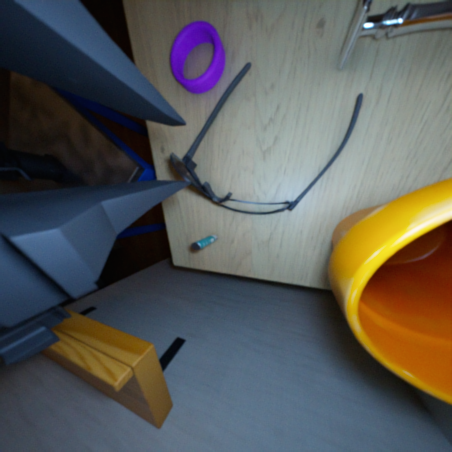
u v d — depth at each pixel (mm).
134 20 161
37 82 254
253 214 191
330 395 185
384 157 133
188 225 233
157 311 335
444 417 154
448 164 122
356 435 153
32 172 274
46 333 51
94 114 1083
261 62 138
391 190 139
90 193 56
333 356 232
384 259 51
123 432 157
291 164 158
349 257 66
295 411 171
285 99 142
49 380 205
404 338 86
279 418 166
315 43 123
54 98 254
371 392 188
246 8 129
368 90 122
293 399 182
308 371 212
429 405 169
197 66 156
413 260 142
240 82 149
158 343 257
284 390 191
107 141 248
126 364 121
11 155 260
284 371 212
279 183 169
